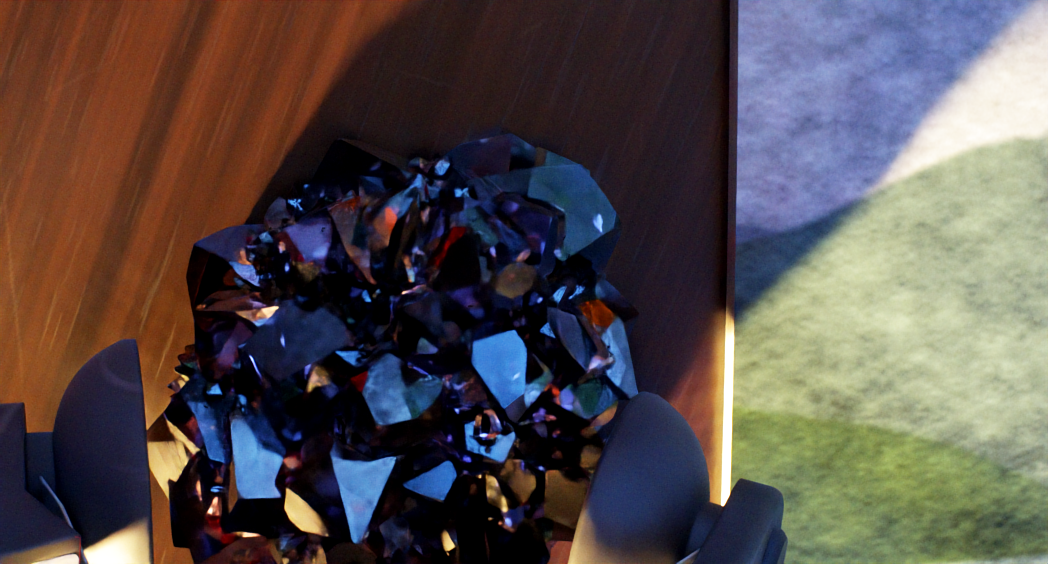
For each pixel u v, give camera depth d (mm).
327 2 225
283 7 224
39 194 227
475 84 231
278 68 226
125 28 222
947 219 240
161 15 222
